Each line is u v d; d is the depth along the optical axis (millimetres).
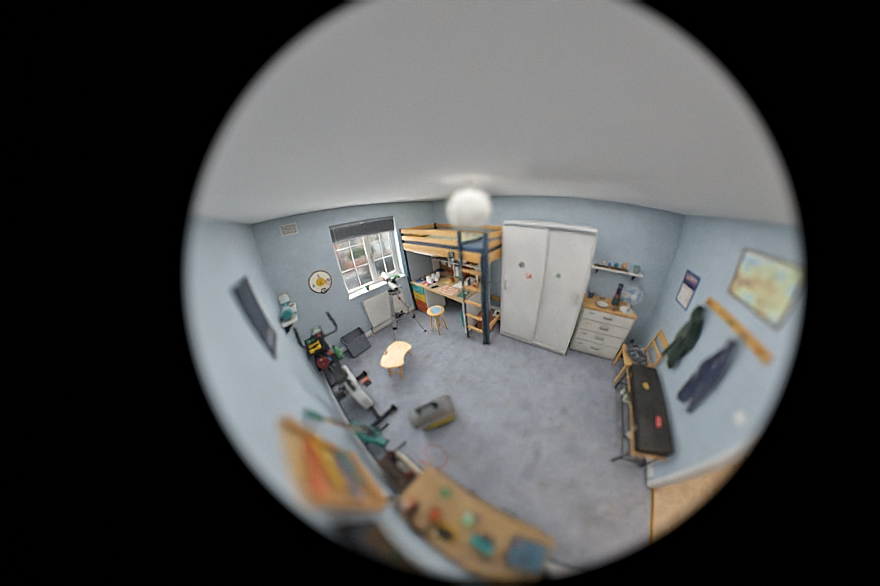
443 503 525
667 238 1625
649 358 1712
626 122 222
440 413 1341
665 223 1582
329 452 478
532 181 1160
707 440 402
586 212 2112
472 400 1760
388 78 133
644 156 353
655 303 1959
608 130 276
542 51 107
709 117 100
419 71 134
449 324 3162
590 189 1223
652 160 360
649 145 280
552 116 268
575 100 199
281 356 726
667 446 633
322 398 1041
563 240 1883
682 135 181
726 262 733
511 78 164
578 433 1292
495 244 2225
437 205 3422
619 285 2022
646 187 724
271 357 573
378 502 363
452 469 1007
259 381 343
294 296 1468
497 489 854
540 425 1442
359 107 176
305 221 1463
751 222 466
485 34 86
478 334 2923
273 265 1181
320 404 901
